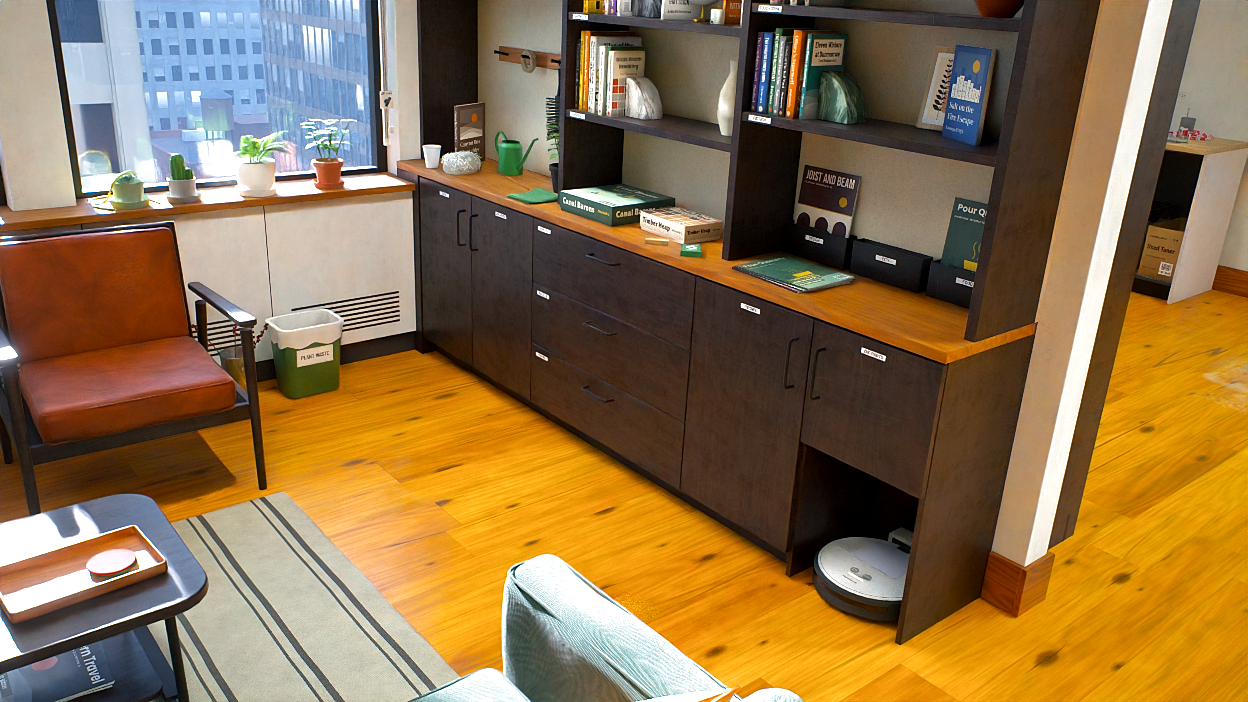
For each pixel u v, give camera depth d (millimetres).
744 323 2875
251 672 2450
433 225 4220
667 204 3531
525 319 3792
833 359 2640
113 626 1970
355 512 3195
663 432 3263
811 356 2698
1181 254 5707
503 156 4149
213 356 3967
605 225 3410
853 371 2595
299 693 2387
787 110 2794
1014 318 2527
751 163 2982
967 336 2446
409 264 4403
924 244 2820
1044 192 2430
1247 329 5427
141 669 2236
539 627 1755
